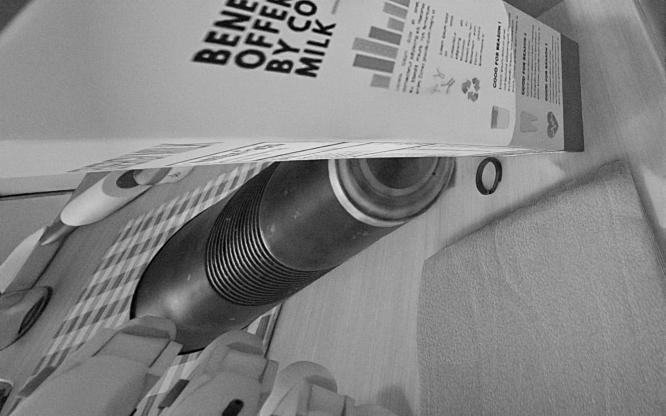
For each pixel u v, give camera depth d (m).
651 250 0.178
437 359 0.229
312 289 0.339
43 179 0.919
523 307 0.208
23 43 0.079
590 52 0.265
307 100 0.109
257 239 0.249
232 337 0.101
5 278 0.758
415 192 0.261
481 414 0.208
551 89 0.221
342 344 0.295
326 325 0.313
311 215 0.234
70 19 0.083
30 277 0.713
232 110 0.097
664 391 0.162
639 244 0.183
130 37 0.088
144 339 0.084
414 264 0.285
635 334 0.173
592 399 0.180
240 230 0.257
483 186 0.273
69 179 0.948
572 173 0.237
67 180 0.949
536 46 0.220
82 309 0.564
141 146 0.093
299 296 0.345
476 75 0.168
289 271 0.253
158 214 0.578
